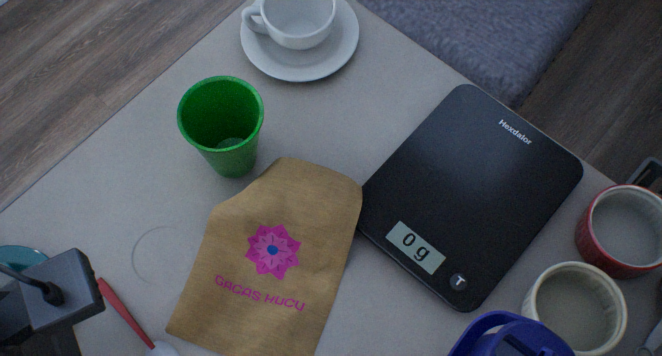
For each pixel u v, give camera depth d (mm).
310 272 692
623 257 692
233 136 749
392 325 672
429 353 661
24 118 1805
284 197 680
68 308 425
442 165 724
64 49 1895
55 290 417
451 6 1336
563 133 1783
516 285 688
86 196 730
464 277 671
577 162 725
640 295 684
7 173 1740
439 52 1320
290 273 692
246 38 796
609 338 635
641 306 679
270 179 691
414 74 792
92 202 727
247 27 802
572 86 1842
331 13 774
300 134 760
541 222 697
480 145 734
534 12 1328
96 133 761
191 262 699
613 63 1872
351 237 680
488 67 1282
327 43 805
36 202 727
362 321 674
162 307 680
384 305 680
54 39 1909
